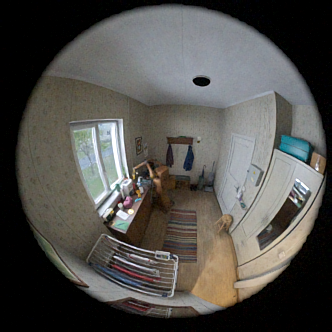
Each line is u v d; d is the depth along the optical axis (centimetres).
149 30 17.3
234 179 186.4
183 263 104.4
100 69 47.2
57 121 37.1
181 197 293.1
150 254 121.5
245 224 111.4
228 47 24.9
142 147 266.6
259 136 103.8
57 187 41.9
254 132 115.9
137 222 134.4
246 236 94.0
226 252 109.5
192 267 94.2
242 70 47.3
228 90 110.8
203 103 232.2
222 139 267.2
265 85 49.3
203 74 81.1
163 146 313.9
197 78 88.8
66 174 55.5
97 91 78.0
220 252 113.8
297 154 35.5
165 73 86.3
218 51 34.0
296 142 35.7
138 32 17.3
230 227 154.3
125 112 159.7
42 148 24.9
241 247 91.3
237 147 181.2
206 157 308.5
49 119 26.8
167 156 315.9
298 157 34.3
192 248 134.7
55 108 29.7
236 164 184.5
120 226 103.4
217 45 27.1
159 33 21.4
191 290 46.7
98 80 66.6
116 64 49.8
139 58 50.1
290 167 45.7
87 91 62.2
